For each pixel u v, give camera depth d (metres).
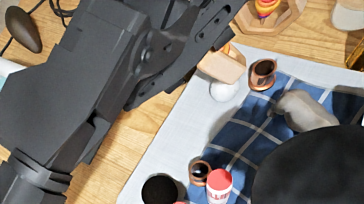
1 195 0.189
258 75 0.419
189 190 0.449
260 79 0.421
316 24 0.470
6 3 1.325
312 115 0.361
